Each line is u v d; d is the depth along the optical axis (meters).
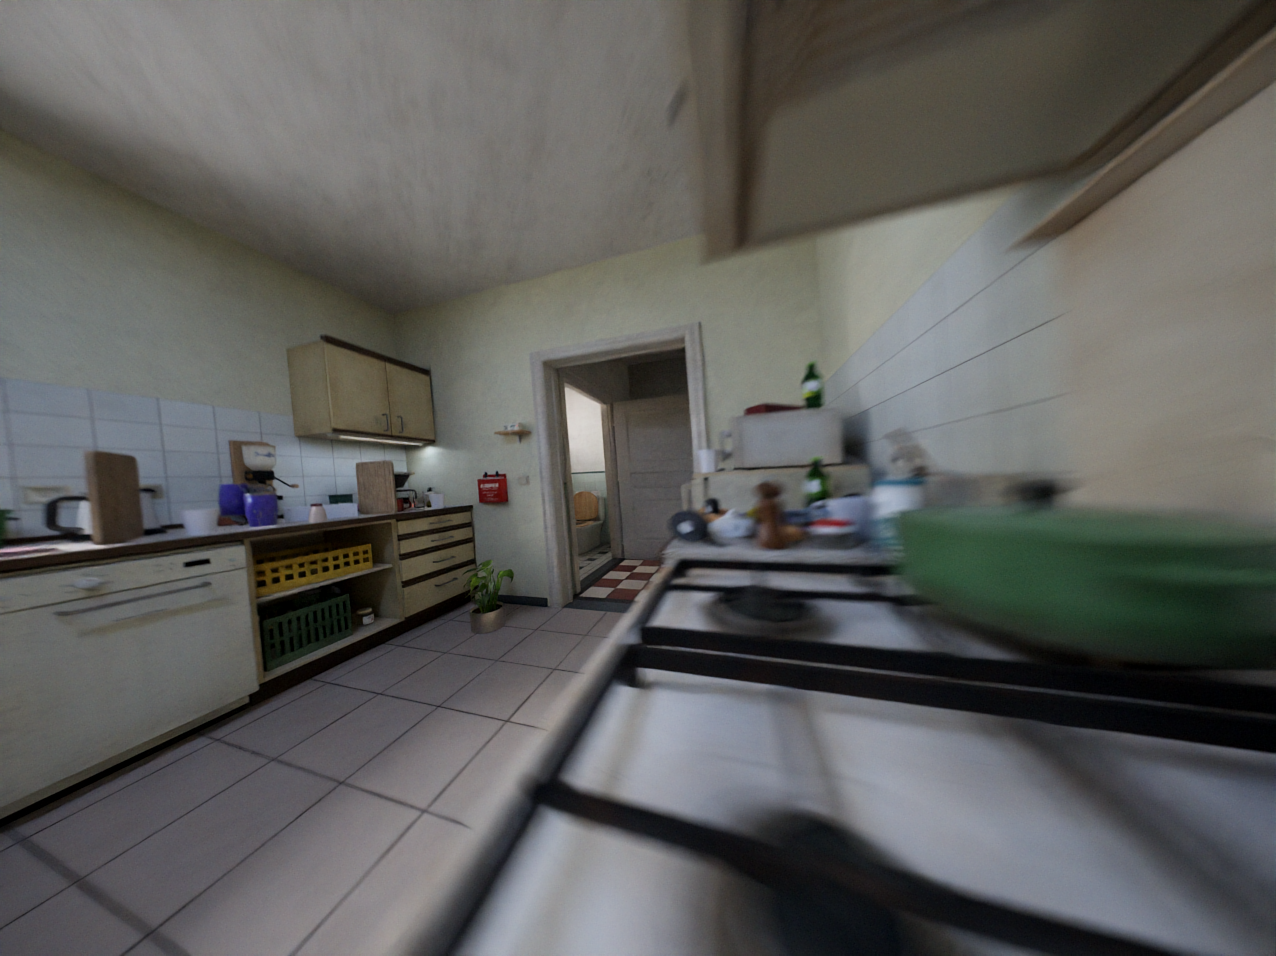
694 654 0.234
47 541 1.105
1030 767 0.169
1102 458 0.362
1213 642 0.191
